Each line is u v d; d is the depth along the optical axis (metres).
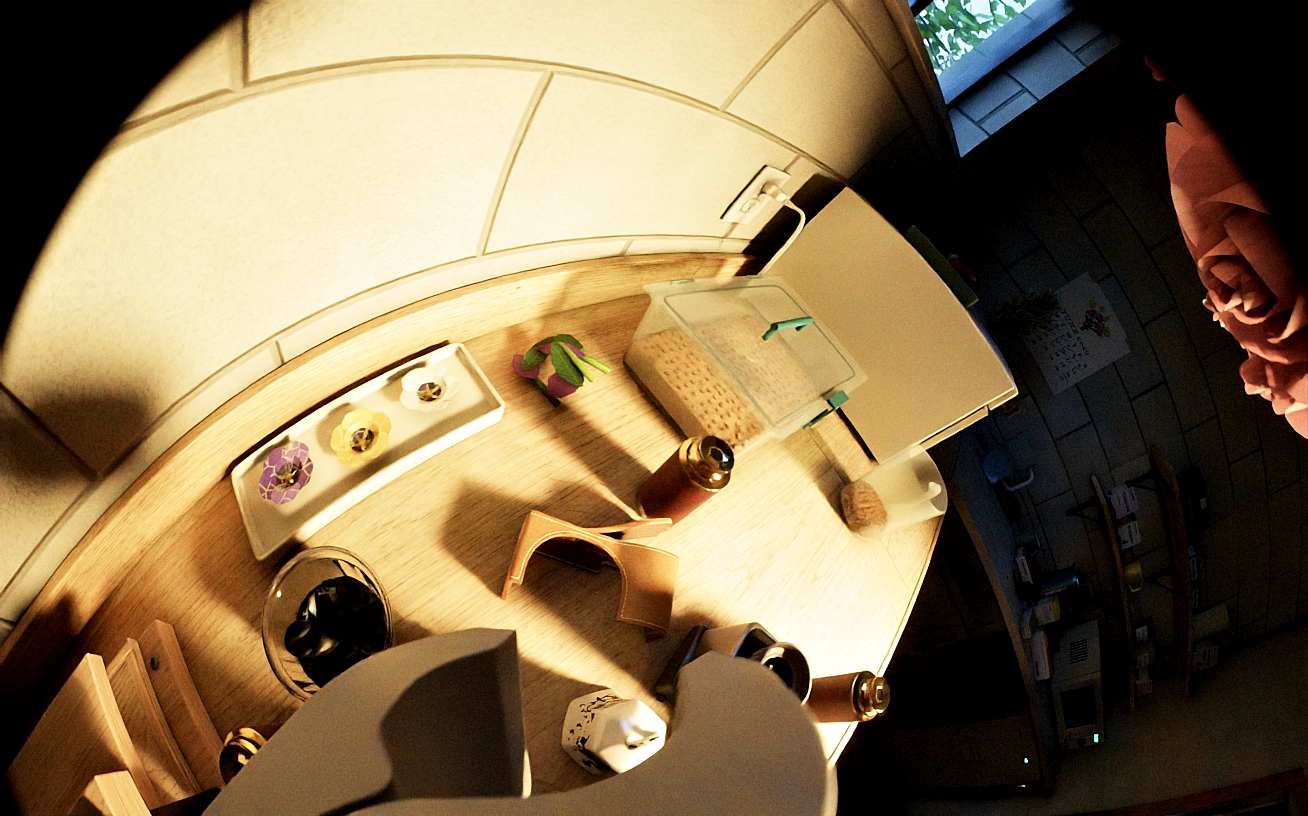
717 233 0.467
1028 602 1.045
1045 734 0.953
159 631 0.122
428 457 0.308
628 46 0.109
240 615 0.193
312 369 0.218
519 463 0.353
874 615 0.528
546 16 0.061
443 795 0.067
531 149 0.185
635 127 0.208
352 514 0.268
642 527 0.352
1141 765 0.635
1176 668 0.698
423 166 0.142
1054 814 0.899
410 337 0.288
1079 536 1.018
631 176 0.276
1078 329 0.664
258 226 0.082
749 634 0.315
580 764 0.299
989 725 1.181
